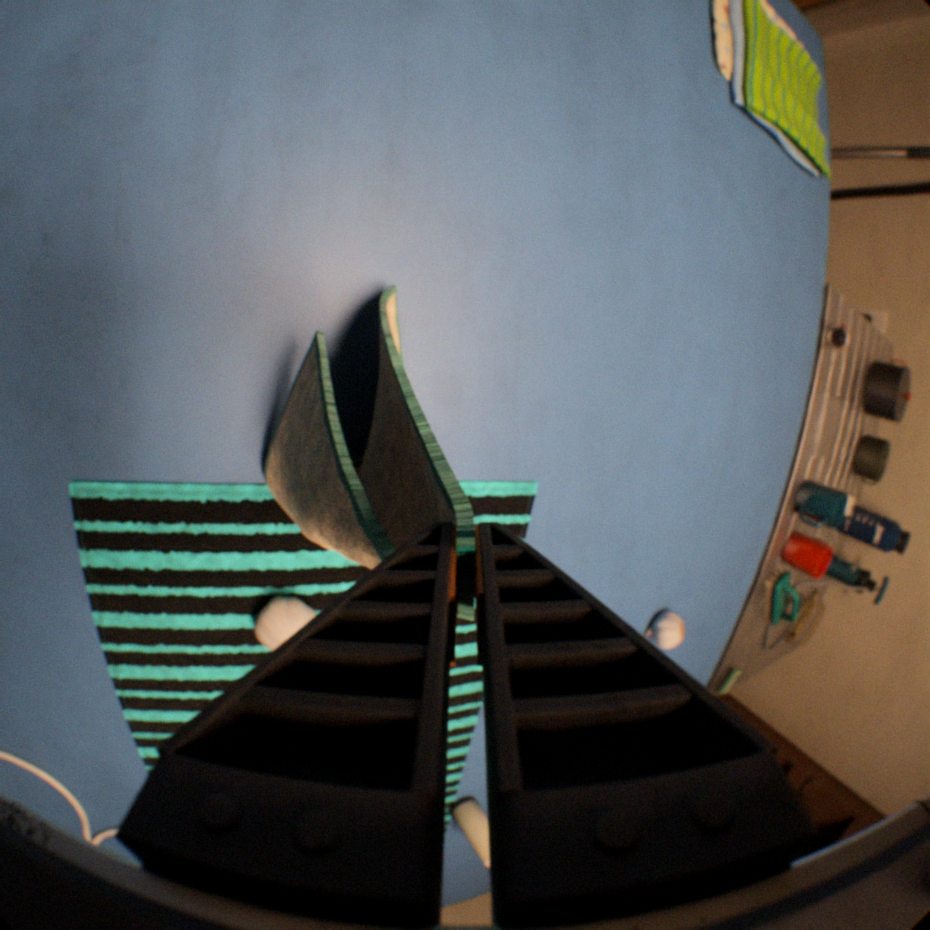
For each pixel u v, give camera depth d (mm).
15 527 231
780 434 564
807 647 1113
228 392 279
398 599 84
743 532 589
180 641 305
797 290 501
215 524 295
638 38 308
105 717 294
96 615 270
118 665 286
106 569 267
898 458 901
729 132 382
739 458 530
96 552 261
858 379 798
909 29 516
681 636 518
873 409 819
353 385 313
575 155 325
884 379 772
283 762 54
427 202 294
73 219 200
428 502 152
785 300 493
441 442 353
